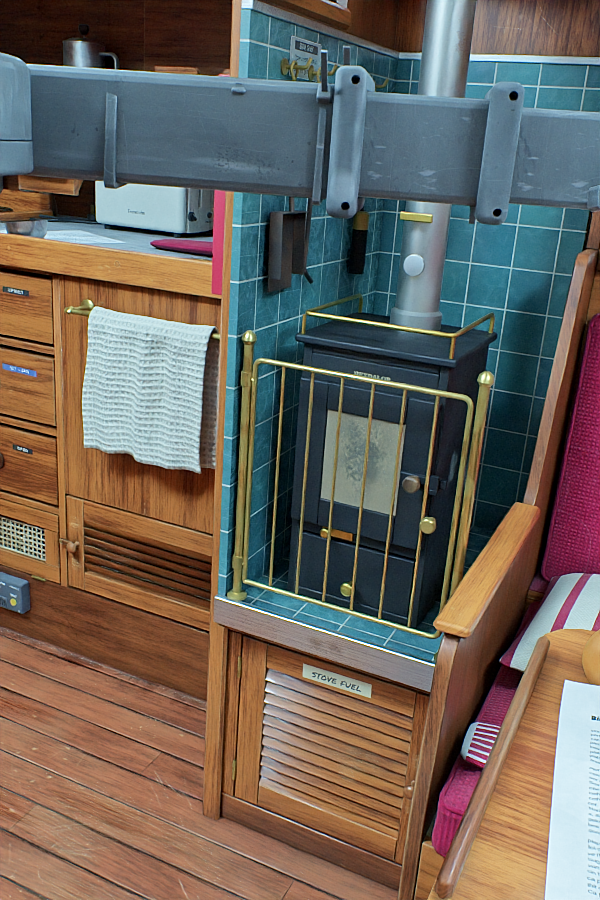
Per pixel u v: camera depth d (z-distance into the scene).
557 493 1.446
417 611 1.295
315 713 1.379
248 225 1.169
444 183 0.362
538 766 0.594
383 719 1.321
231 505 1.296
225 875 1.408
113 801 1.545
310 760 1.408
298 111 0.359
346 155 0.355
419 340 1.254
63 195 2.337
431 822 1.058
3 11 2.256
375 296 1.669
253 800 1.483
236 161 0.369
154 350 1.563
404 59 1.523
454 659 0.971
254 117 0.362
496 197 0.355
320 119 0.358
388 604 1.313
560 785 0.576
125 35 2.124
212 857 1.441
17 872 1.385
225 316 1.227
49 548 1.912
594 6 1.387
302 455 1.289
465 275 1.583
